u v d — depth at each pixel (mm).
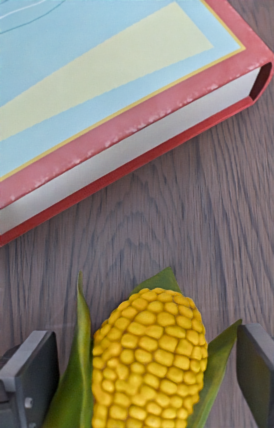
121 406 98
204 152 171
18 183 130
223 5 143
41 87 139
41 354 106
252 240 160
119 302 157
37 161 132
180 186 168
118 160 160
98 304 158
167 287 151
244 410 143
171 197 167
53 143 133
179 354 107
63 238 165
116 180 170
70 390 103
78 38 143
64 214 168
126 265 161
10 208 144
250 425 142
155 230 164
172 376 102
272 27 185
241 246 160
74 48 142
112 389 101
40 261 164
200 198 166
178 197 166
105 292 159
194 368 107
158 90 135
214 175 168
